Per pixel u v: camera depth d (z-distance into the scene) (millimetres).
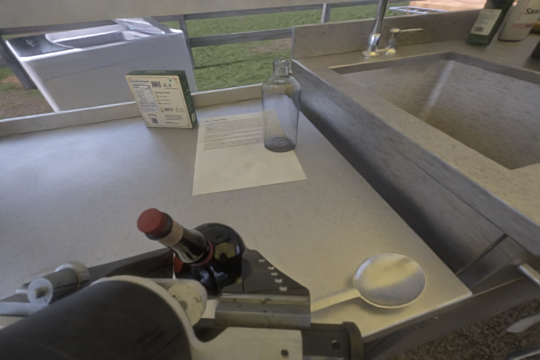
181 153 489
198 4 576
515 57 578
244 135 534
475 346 833
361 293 251
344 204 362
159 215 109
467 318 573
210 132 551
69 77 761
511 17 682
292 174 421
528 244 216
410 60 634
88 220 358
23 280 288
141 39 859
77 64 760
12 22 506
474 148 642
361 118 412
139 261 154
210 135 540
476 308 464
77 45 1079
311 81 568
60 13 516
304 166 438
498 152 590
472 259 274
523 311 911
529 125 524
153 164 463
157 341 64
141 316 67
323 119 557
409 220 358
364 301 254
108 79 841
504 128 569
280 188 395
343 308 249
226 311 93
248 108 647
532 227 210
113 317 61
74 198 397
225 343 80
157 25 882
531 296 719
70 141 547
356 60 616
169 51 948
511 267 270
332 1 643
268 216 350
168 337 69
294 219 343
